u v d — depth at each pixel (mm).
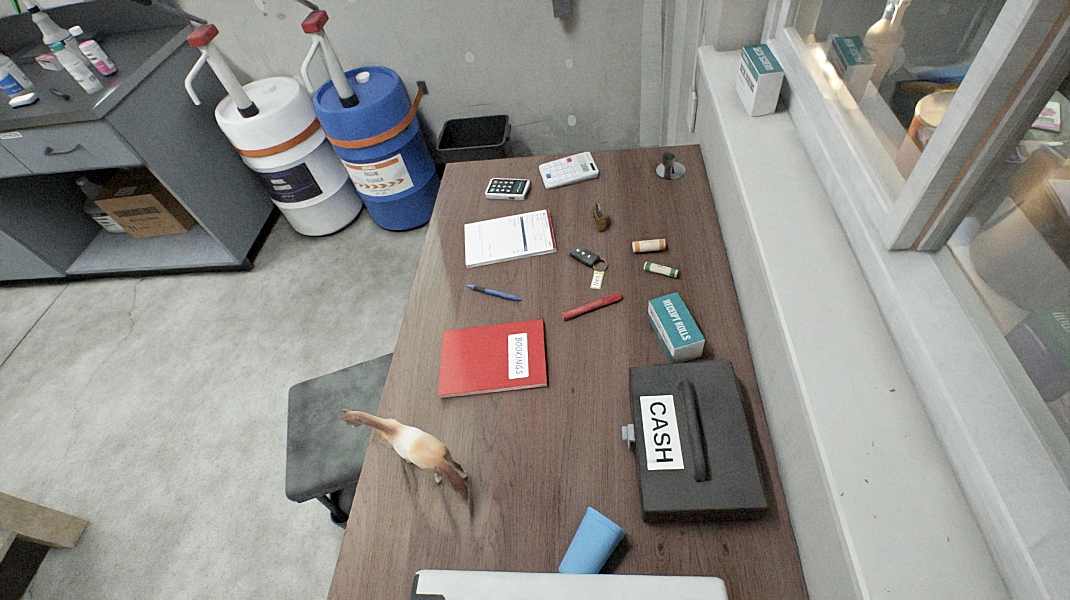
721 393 825
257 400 1901
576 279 1099
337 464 1270
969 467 497
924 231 629
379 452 901
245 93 1947
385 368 1437
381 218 2330
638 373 867
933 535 483
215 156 2143
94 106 1633
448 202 1321
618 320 1017
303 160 2132
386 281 2210
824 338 632
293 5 1957
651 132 2351
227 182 2206
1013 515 450
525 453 867
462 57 2100
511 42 2041
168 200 2339
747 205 801
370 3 1940
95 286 2441
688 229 1152
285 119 1995
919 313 591
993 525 468
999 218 849
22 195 2203
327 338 2049
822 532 636
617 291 1064
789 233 749
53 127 1691
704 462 735
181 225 2405
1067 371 629
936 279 618
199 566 1541
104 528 1656
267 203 2464
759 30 1068
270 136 1998
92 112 1627
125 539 1624
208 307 2250
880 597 458
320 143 2167
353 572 779
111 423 1918
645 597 516
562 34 2007
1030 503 454
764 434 835
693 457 743
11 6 1989
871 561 476
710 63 1084
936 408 544
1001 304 791
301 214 2313
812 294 676
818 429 561
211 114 2130
